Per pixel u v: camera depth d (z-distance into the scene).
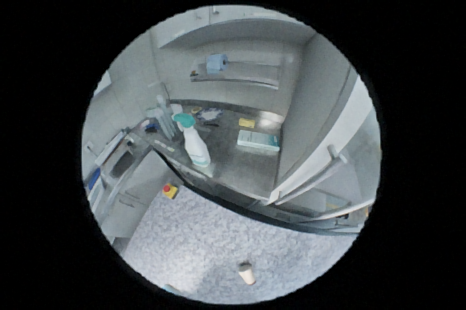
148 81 0.706
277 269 0.227
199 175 0.654
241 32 0.267
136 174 0.537
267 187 0.399
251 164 0.477
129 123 0.714
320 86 0.164
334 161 0.118
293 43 0.262
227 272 0.239
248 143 0.533
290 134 0.425
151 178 0.691
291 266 0.221
